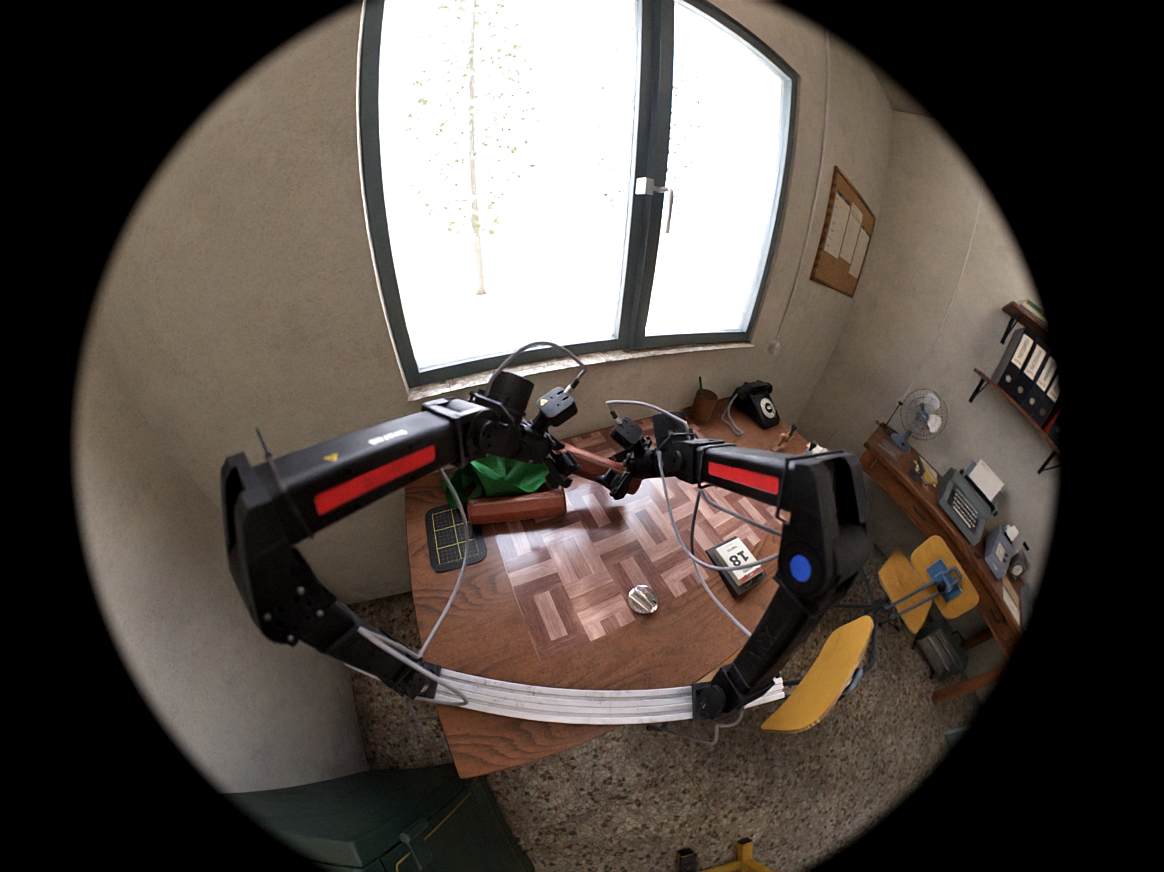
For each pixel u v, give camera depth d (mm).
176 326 204
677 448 415
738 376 1062
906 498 783
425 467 245
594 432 890
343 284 379
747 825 315
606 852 329
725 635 436
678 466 402
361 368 498
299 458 149
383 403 570
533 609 491
